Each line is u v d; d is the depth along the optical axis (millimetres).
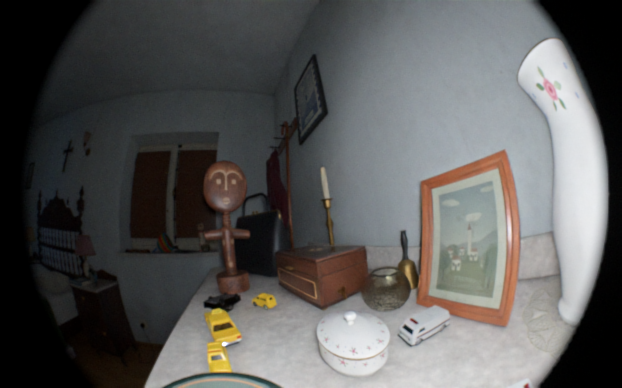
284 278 360
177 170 1310
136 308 699
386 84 412
